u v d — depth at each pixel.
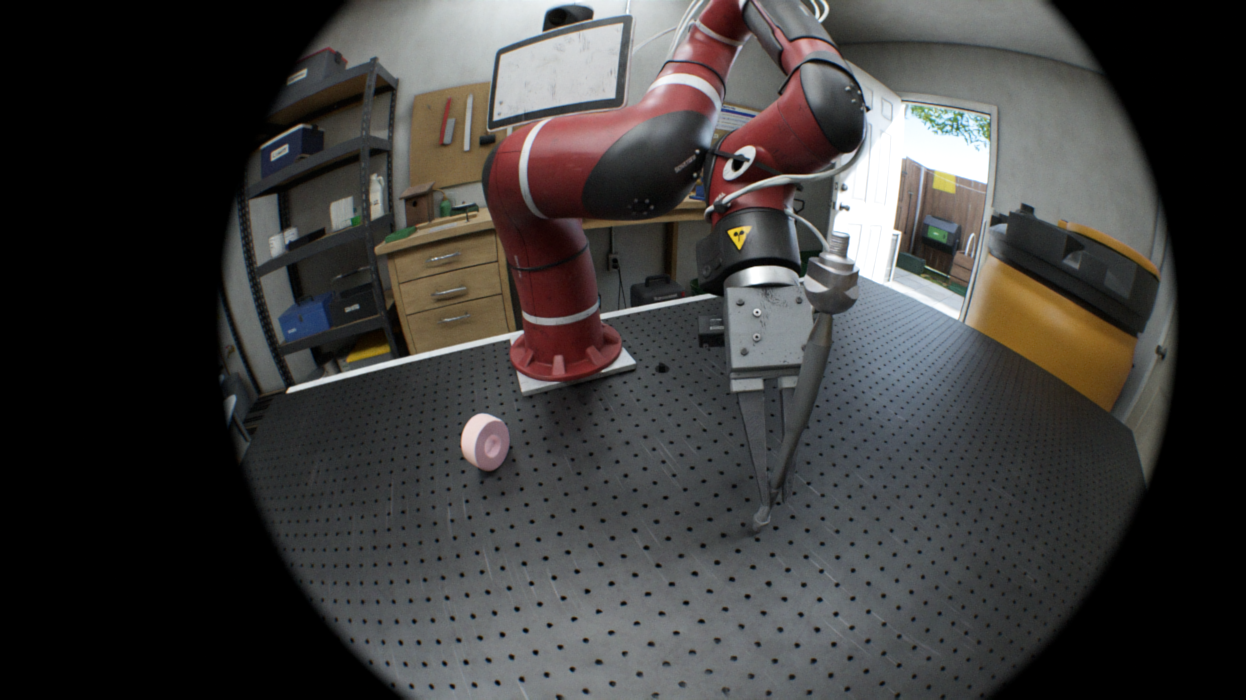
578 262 0.491
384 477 0.265
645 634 0.193
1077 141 0.832
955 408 0.484
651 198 0.322
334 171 0.863
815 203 3.014
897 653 0.144
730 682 0.148
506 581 0.212
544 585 0.221
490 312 1.327
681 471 0.384
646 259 2.341
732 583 0.249
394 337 1.177
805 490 0.358
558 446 0.398
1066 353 0.566
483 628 0.154
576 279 0.494
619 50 0.335
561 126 0.305
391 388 0.424
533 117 0.393
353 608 0.088
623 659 0.165
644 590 0.237
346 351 1.177
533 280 0.463
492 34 1.086
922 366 0.618
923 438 0.424
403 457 0.307
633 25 0.314
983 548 0.223
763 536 0.301
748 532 0.306
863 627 0.184
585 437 0.420
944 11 0.997
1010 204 1.561
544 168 0.310
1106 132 0.554
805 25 0.241
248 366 0.599
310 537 0.117
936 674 0.104
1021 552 0.190
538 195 0.331
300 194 0.729
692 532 0.305
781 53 0.264
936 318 0.872
